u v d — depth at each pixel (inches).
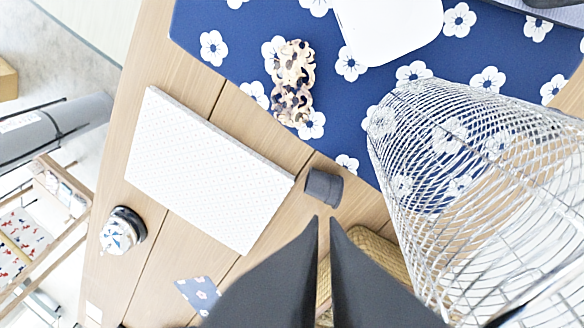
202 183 10.71
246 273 1.99
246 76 9.36
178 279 14.01
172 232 12.75
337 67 8.71
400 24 7.04
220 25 8.97
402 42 7.19
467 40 7.73
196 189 10.88
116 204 12.94
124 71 10.28
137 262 14.27
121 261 14.61
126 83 10.44
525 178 2.49
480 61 7.84
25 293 29.05
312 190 8.92
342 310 2.04
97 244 14.59
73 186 39.40
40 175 40.62
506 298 4.77
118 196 12.70
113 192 12.69
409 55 8.19
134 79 10.30
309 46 8.66
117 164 11.98
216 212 11.09
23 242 30.15
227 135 10.21
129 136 11.28
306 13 8.36
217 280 13.34
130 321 17.20
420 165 8.99
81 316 19.23
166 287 14.54
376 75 8.56
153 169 10.99
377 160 6.70
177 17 9.12
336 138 9.49
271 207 10.45
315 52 8.69
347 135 9.39
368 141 8.11
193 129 9.95
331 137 9.51
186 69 9.74
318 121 9.42
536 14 6.63
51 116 34.00
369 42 7.35
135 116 10.87
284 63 8.50
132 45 9.84
